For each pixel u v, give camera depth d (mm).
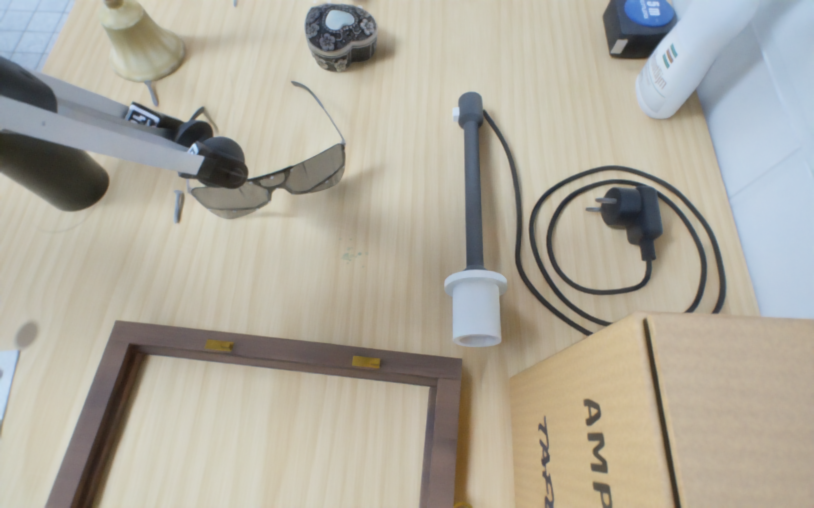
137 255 390
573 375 223
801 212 353
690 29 383
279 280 383
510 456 332
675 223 412
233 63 480
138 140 224
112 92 462
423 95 467
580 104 466
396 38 499
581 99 468
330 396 347
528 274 389
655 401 156
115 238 397
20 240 394
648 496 153
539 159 437
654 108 446
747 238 408
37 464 325
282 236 400
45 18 1540
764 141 393
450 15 515
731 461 141
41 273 382
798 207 356
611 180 423
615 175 432
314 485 322
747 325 159
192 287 380
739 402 148
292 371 354
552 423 250
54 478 321
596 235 406
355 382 351
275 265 389
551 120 457
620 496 172
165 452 329
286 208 411
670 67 411
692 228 404
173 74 473
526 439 299
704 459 141
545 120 457
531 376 294
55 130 191
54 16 1545
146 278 382
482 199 418
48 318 367
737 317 164
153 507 315
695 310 379
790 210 363
